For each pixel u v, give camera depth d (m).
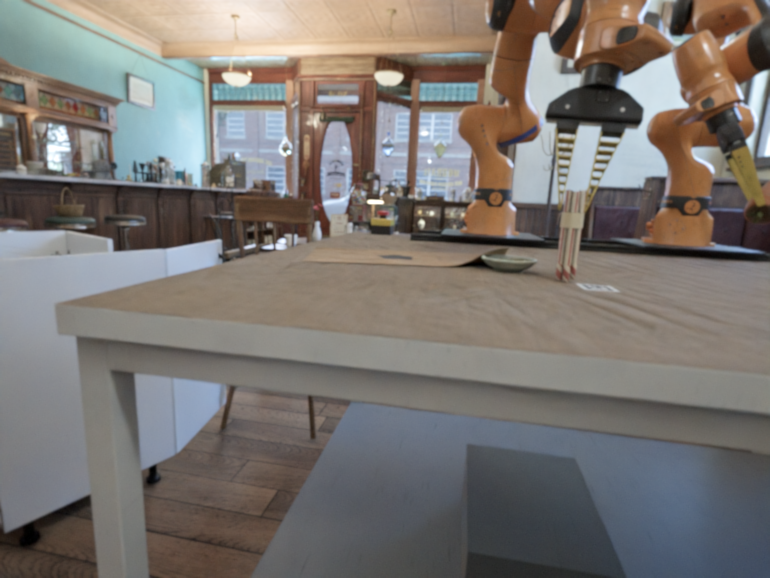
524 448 1.410
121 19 7.299
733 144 0.889
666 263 1.008
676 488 1.239
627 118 0.632
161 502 1.414
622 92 0.634
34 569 1.146
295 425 1.931
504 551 0.773
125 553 0.477
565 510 0.885
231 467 1.612
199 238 5.725
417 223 9.453
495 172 1.298
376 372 0.381
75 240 1.767
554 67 4.208
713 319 0.478
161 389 1.432
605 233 4.266
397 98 8.900
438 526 1.051
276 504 1.429
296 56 8.095
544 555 0.768
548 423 0.362
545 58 4.208
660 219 1.277
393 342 0.363
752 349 0.375
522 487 0.952
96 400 0.442
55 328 1.161
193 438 1.791
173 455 1.504
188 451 1.700
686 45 0.933
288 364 0.395
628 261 1.013
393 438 1.433
